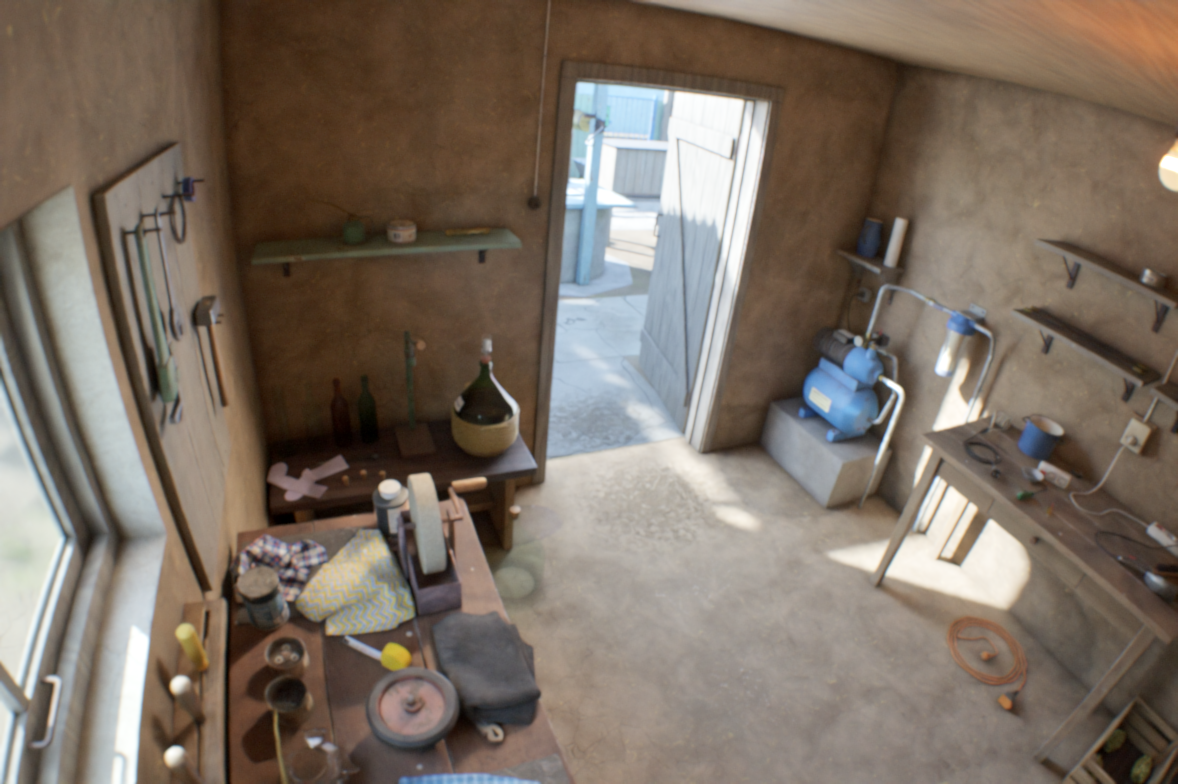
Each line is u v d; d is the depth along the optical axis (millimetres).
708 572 2604
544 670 2100
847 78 2591
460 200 2241
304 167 1961
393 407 2555
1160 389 1605
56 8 523
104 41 702
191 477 1078
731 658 2201
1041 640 2248
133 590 804
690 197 3312
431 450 2416
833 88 2591
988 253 2411
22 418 661
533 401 2817
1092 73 1232
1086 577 1624
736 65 2370
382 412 2547
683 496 3062
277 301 2148
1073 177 1965
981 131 2327
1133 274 1766
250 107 1792
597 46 2134
